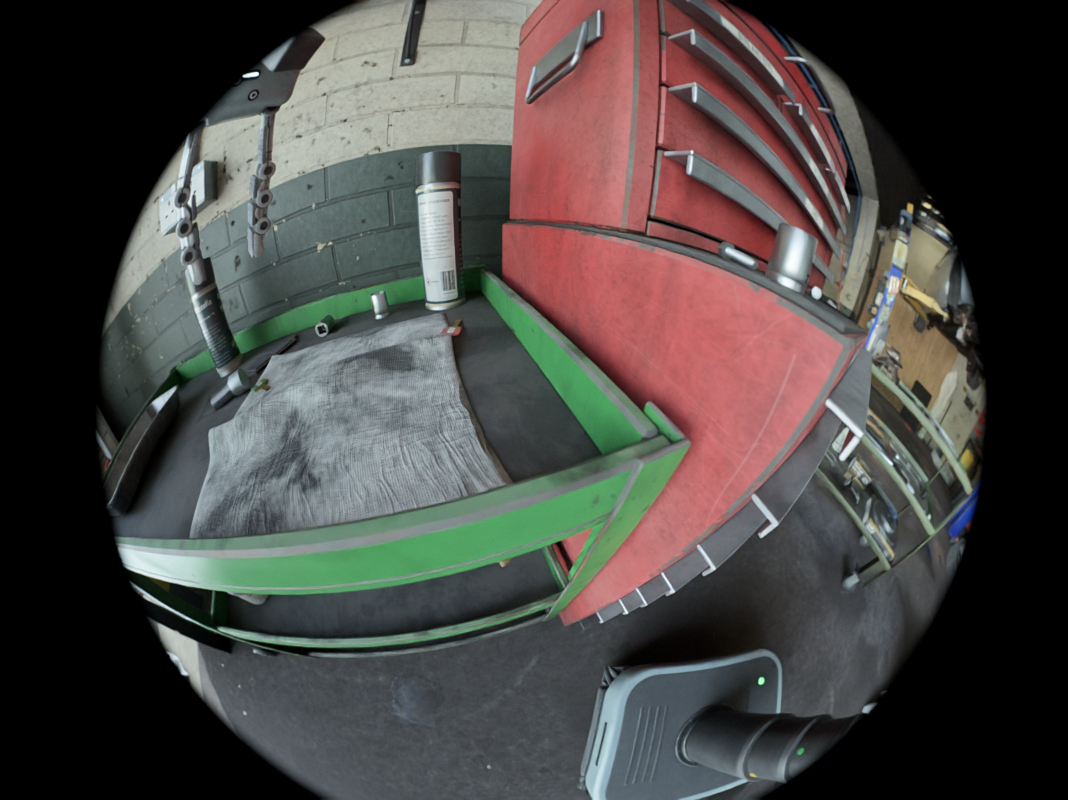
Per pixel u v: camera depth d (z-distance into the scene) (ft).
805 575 2.176
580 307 0.700
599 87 0.325
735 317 0.300
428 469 0.497
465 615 1.084
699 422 0.411
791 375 0.238
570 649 2.012
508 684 1.682
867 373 0.415
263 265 0.820
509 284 1.261
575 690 1.644
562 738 1.196
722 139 0.363
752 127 0.326
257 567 0.194
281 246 0.828
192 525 0.219
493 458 0.531
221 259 0.599
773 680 0.883
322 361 0.813
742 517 0.619
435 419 0.608
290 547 0.209
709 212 0.522
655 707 1.038
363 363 0.701
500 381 0.743
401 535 0.263
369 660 1.588
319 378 0.617
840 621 1.316
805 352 0.212
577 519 0.407
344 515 0.390
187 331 0.620
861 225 4.422
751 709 0.737
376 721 1.022
